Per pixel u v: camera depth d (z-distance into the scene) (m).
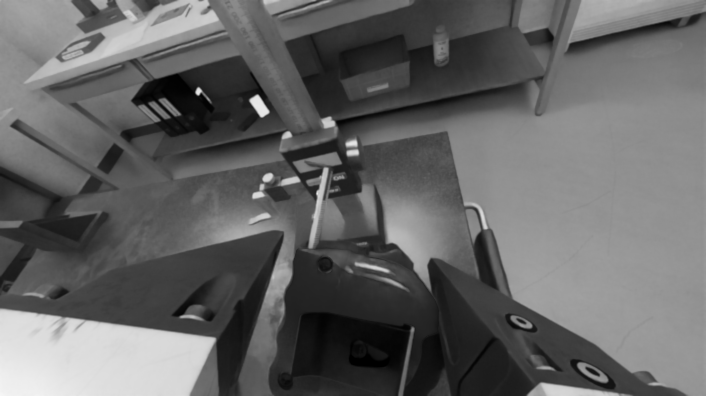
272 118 1.910
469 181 1.459
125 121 2.549
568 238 1.182
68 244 0.561
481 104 1.733
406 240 0.404
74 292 0.056
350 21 1.167
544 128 1.514
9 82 1.944
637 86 1.501
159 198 0.613
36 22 1.862
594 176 1.297
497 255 0.503
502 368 0.068
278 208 0.503
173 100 1.905
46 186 2.059
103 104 2.399
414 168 0.471
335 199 0.374
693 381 0.865
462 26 1.817
